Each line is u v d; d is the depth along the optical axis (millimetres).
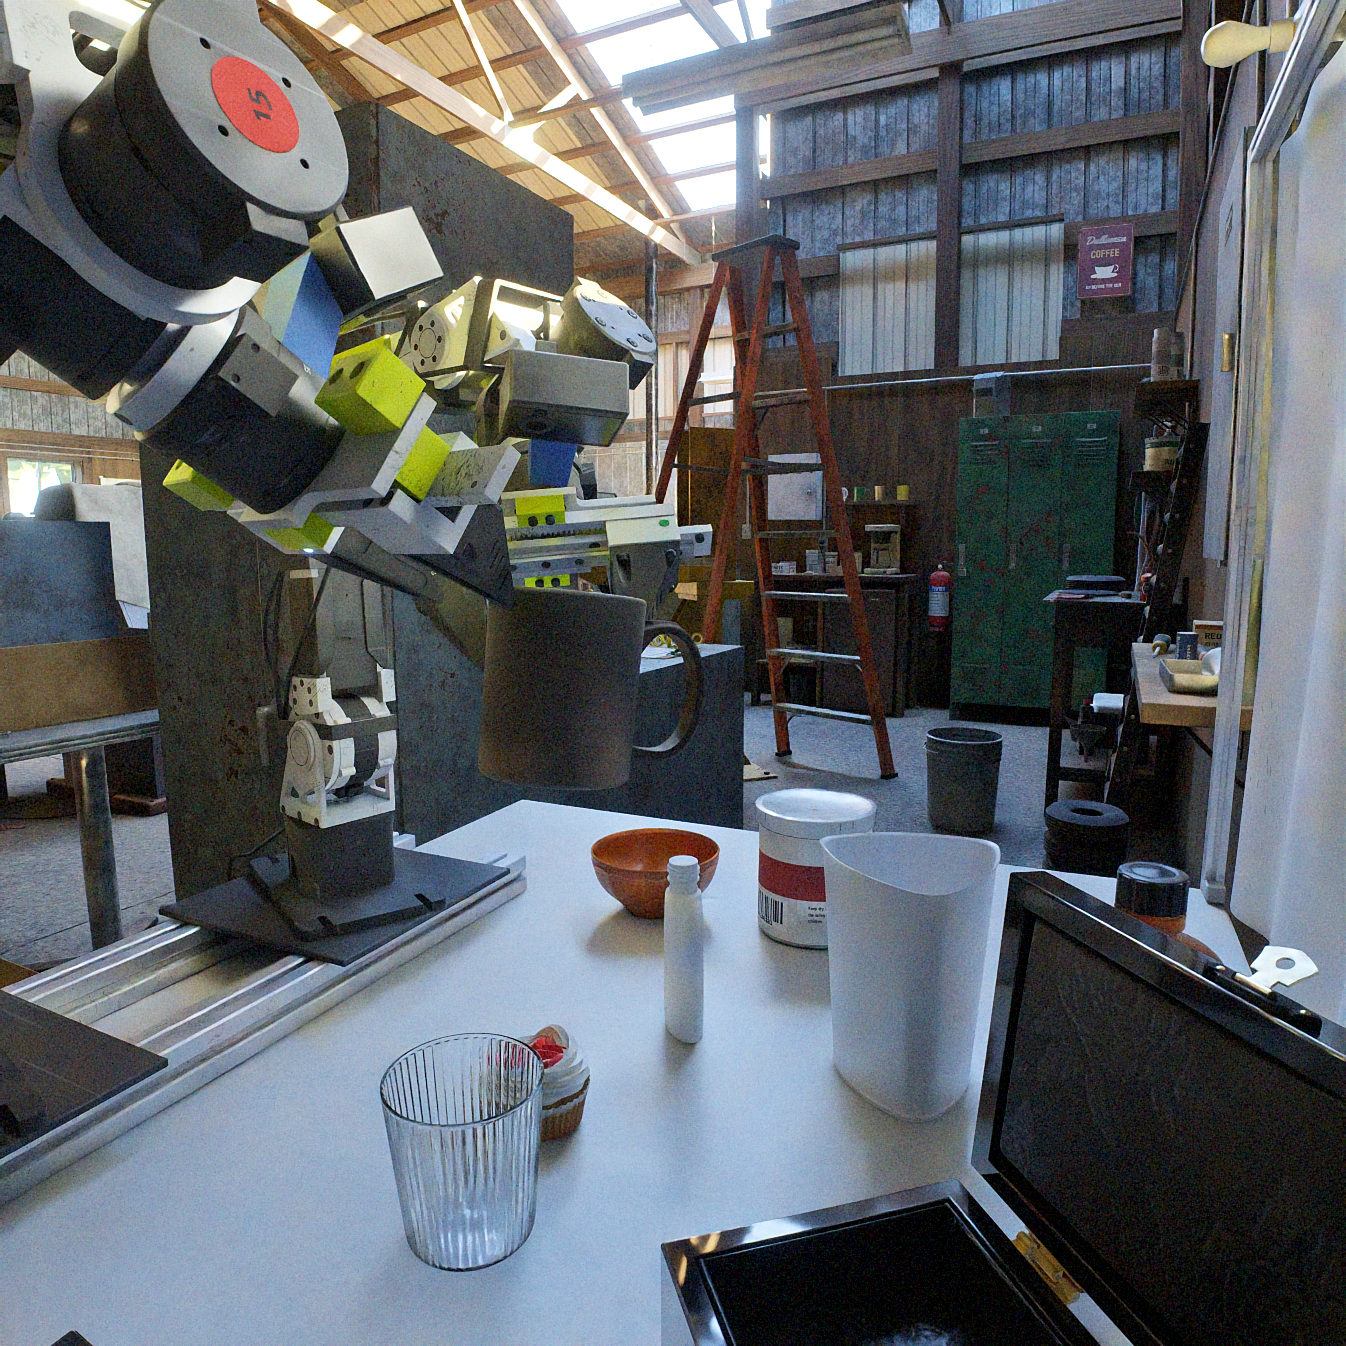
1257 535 1344
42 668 1805
